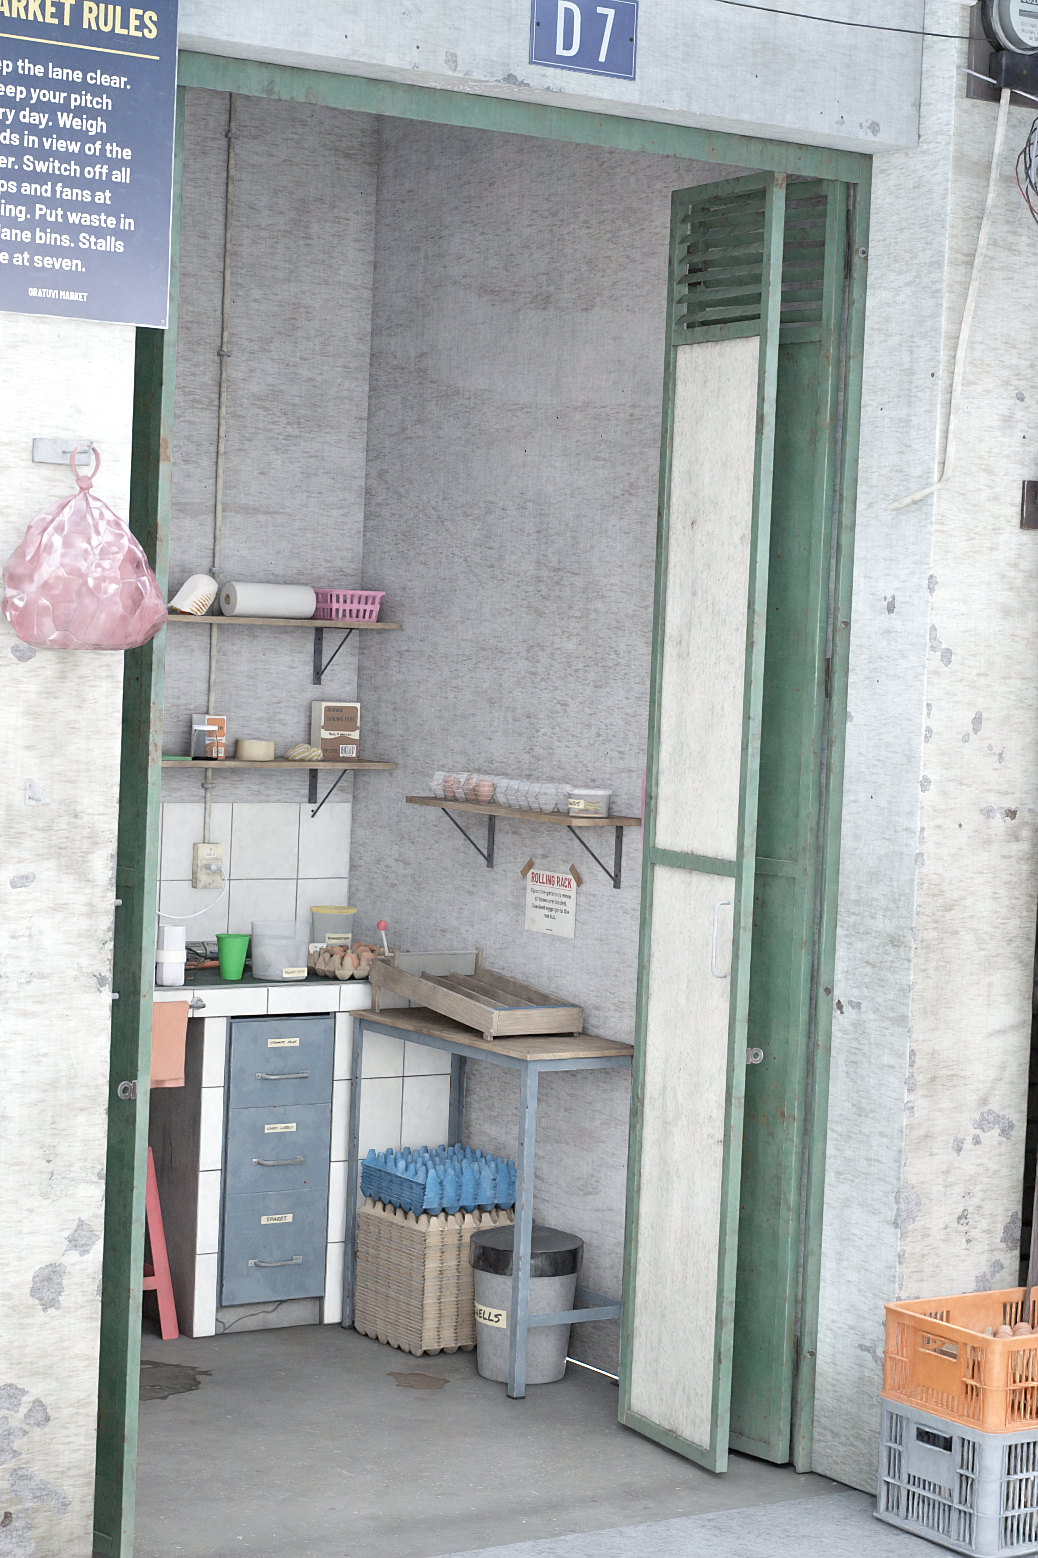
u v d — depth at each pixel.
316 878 8.239
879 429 6.361
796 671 6.492
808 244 6.713
